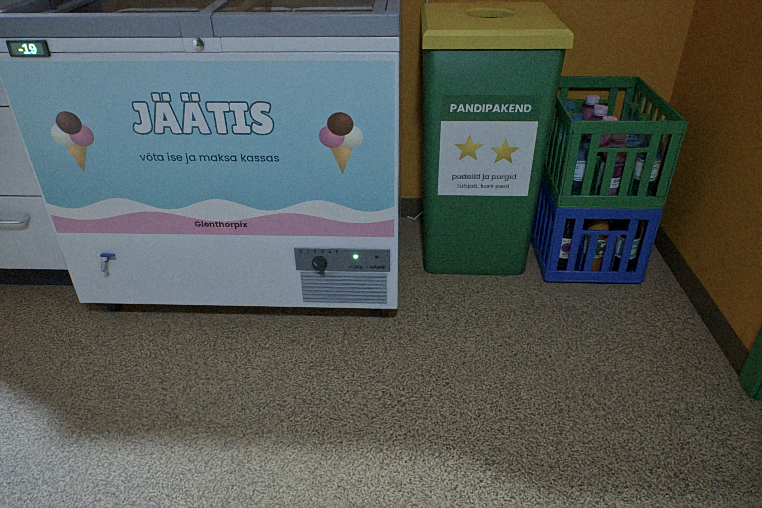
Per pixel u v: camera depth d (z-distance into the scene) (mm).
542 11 1642
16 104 1365
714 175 1648
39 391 1501
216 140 1389
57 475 1292
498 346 1617
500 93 1562
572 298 1790
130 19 1250
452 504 1219
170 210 1499
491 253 1847
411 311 1749
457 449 1334
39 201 1640
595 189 1678
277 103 1333
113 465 1311
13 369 1569
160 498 1241
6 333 1692
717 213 1629
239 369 1557
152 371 1555
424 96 1617
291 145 1387
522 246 1828
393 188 1434
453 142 1646
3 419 1426
